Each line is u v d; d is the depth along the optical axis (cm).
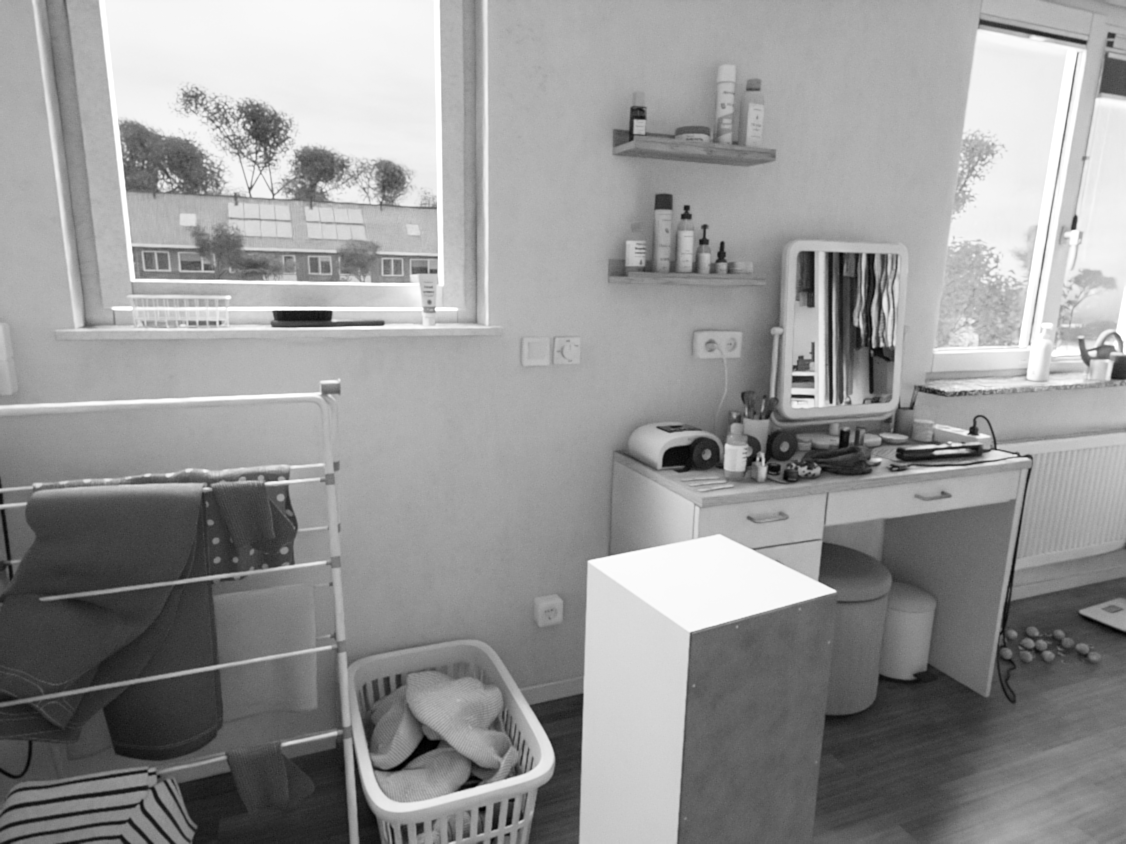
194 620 135.4
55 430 153.6
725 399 217.7
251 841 160.3
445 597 195.9
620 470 201.4
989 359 269.2
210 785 177.2
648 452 188.2
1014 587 288.5
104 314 161.2
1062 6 247.1
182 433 162.9
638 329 201.6
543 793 176.4
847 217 221.1
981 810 174.5
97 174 152.1
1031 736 203.3
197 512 127.2
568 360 193.7
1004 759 193.3
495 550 198.7
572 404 198.6
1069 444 267.9
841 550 218.8
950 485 195.8
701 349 205.9
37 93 141.1
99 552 122.1
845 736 201.0
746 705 76.8
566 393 197.2
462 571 196.2
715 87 195.5
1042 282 274.4
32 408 122.0
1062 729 206.9
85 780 119.7
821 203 216.4
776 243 213.2
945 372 264.6
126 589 124.9
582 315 194.3
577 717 206.7
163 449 162.1
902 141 223.1
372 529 184.2
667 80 189.8
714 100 196.1
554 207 185.2
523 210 182.2
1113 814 174.6
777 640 77.2
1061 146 264.8
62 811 117.0
